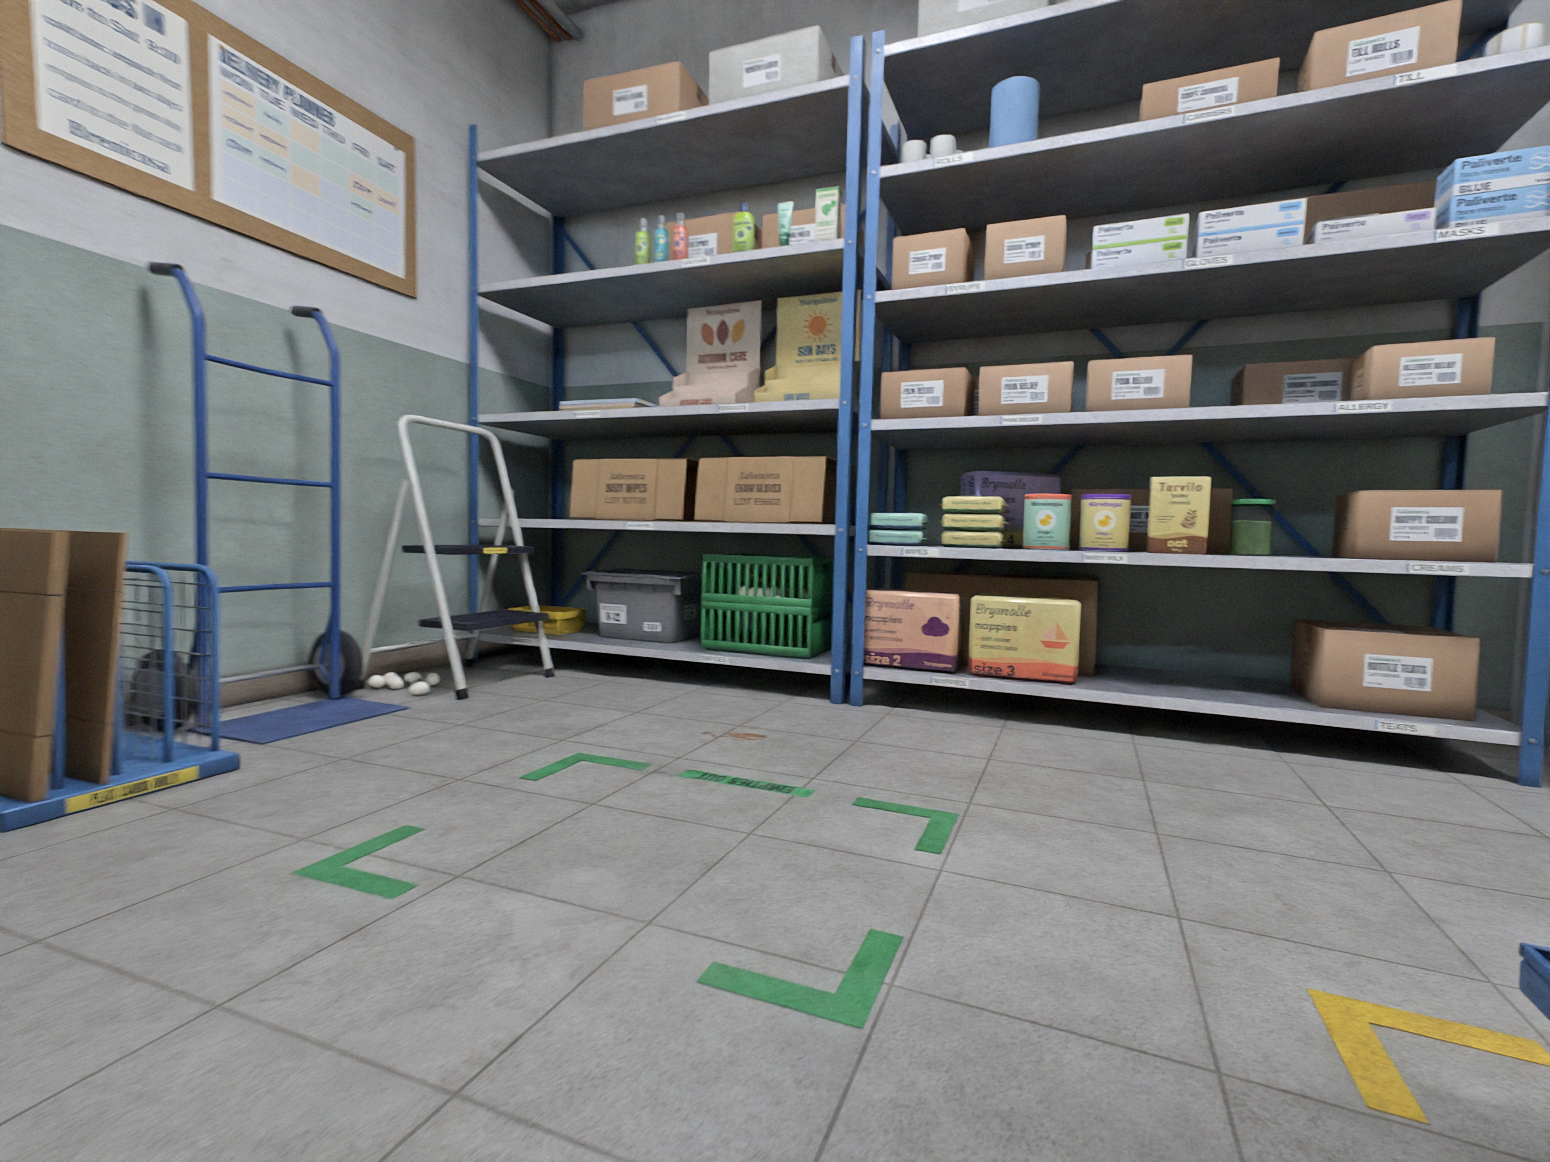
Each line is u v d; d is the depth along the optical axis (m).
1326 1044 0.812
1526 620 2.127
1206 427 2.076
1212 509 2.177
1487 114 1.892
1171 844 1.325
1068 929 1.024
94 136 1.820
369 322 2.506
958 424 2.176
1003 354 2.613
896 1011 0.837
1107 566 2.513
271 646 2.250
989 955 0.954
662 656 2.579
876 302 2.257
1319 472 2.287
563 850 1.229
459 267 2.845
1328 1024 0.844
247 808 1.387
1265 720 2.298
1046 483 2.395
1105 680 2.221
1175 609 2.442
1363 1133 0.694
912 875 1.170
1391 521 1.867
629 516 2.667
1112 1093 0.727
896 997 0.862
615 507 2.690
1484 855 1.334
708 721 2.087
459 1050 0.761
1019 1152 0.654
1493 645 2.154
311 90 2.293
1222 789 1.634
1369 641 1.897
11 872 1.132
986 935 1.001
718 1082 0.724
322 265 2.351
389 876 1.129
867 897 1.095
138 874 1.128
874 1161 0.640
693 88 2.640
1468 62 1.734
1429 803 1.594
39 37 1.730
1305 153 2.071
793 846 1.265
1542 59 1.691
